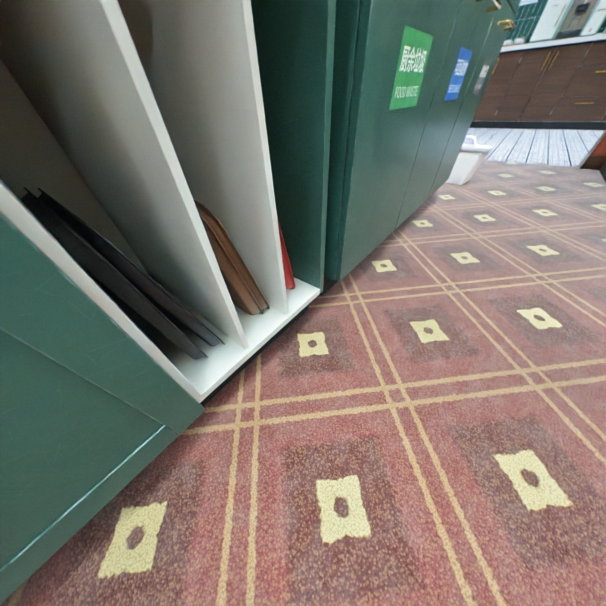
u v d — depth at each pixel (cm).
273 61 34.5
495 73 321.9
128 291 27.7
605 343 57.7
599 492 37.0
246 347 46.8
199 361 45.5
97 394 23.6
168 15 26.6
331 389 51.9
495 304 69.7
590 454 40.8
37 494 23.2
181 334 36.7
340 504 37.3
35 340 17.5
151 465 42.5
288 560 33.0
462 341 60.1
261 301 50.3
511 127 345.3
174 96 34.1
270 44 33.3
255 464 41.9
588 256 86.5
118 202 41.9
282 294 49.1
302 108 35.8
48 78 28.3
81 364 20.8
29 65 29.8
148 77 35.3
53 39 21.8
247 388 53.0
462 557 32.5
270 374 55.4
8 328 16.1
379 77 37.9
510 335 60.9
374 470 40.4
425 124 64.6
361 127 40.1
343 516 36.2
